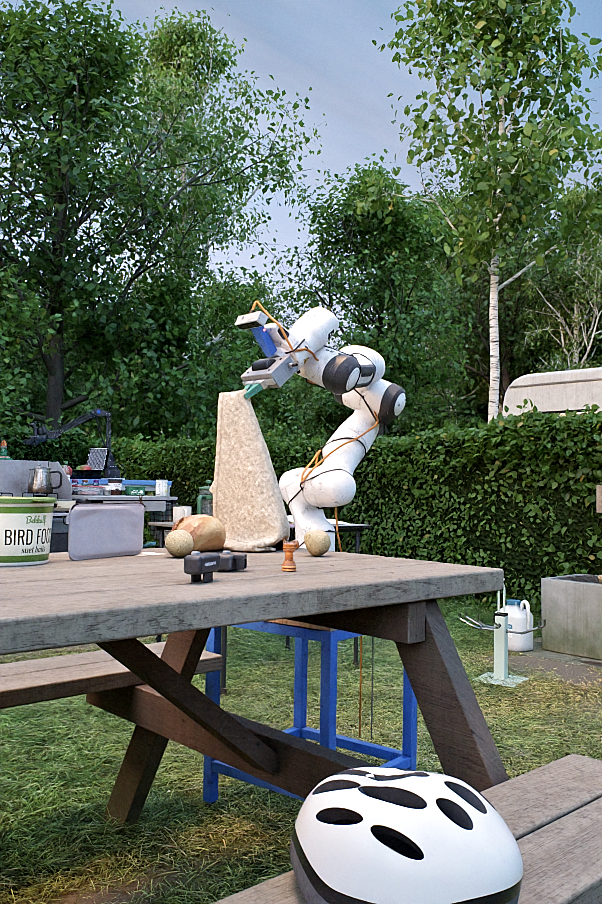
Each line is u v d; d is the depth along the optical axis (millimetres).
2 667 1910
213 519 1694
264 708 3169
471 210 5731
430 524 6036
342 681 3576
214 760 2180
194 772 2462
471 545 5724
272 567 1421
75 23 12796
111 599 997
